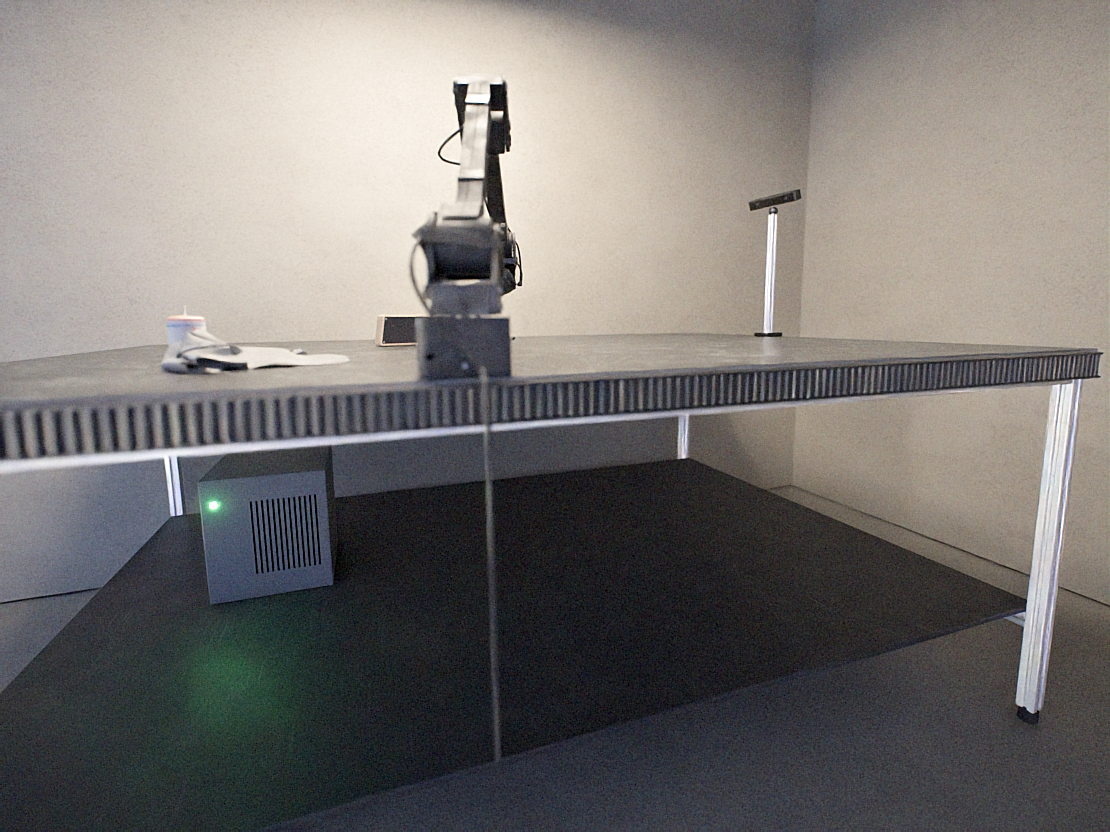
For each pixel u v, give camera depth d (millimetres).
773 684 854
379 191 1779
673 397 641
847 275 2211
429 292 605
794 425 2525
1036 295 1603
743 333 2359
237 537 1098
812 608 1060
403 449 1910
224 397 485
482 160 724
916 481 1985
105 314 1565
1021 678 1074
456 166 1854
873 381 748
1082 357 907
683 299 2232
